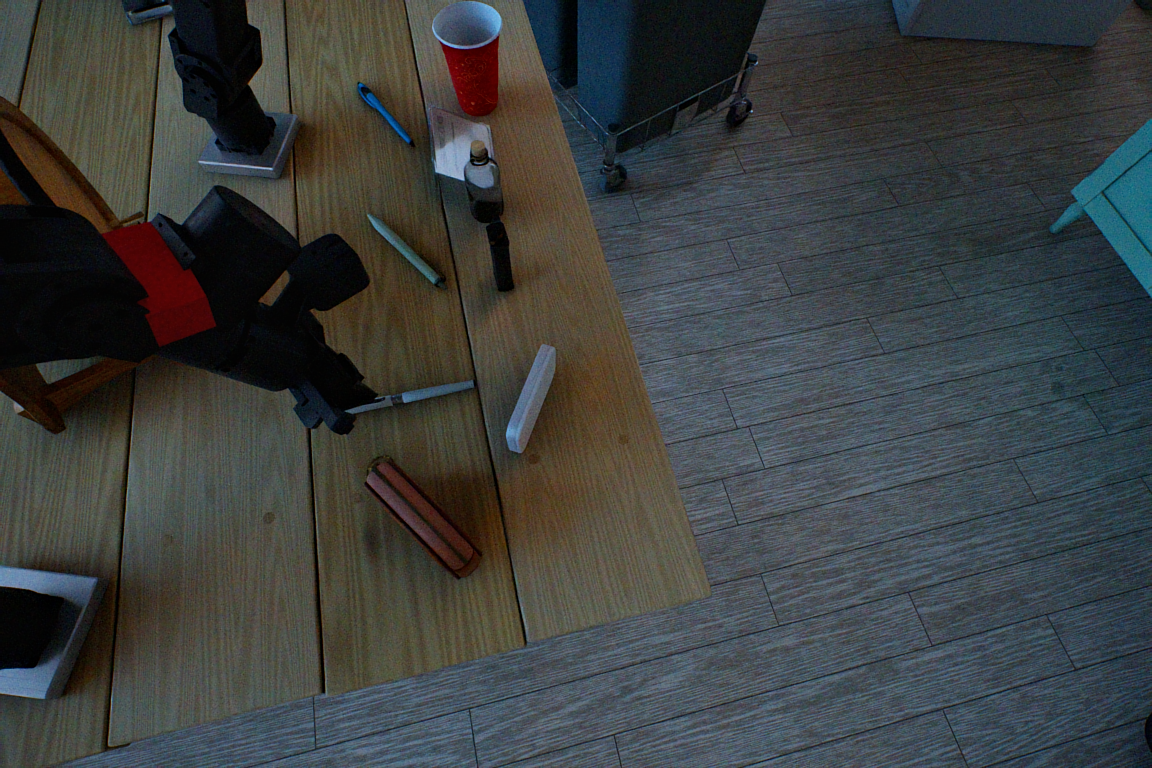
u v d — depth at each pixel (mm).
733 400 1410
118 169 722
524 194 714
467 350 624
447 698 1138
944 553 1266
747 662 1172
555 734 1115
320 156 736
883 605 1220
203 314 358
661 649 1180
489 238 570
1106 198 1446
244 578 525
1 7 846
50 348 314
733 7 1369
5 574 507
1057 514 1305
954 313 1521
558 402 600
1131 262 1418
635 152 1740
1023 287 1558
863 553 1264
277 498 555
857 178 1710
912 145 1768
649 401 602
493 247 584
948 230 1635
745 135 1776
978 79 1894
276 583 523
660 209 1652
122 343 334
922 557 1262
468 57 680
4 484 557
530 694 1143
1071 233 1637
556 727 1120
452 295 653
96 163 726
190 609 513
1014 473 1344
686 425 1381
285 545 537
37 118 756
